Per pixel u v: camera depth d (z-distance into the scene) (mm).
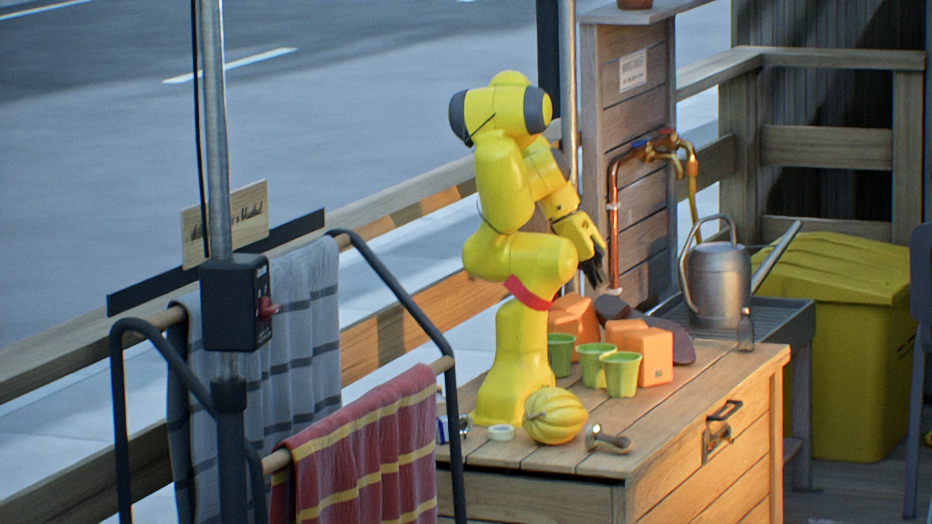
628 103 6762
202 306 4029
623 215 6777
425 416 4998
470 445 5444
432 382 5017
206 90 3984
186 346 4671
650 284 7002
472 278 6115
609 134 6647
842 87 9198
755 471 6124
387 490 4888
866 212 9598
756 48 7992
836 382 7304
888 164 7865
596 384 5863
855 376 7277
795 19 8624
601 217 6587
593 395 5809
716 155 7732
